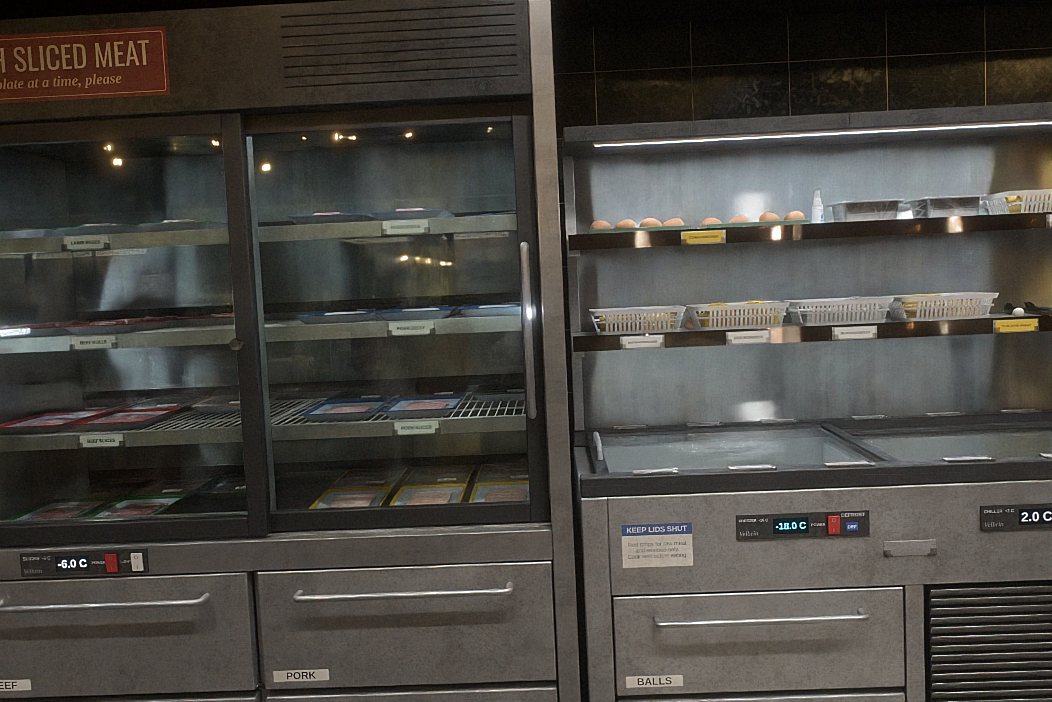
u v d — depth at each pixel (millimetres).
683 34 2919
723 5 2764
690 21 2916
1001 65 2900
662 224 2681
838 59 2912
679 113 2937
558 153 2956
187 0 2485
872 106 2919
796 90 2922
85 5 2487
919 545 2137
